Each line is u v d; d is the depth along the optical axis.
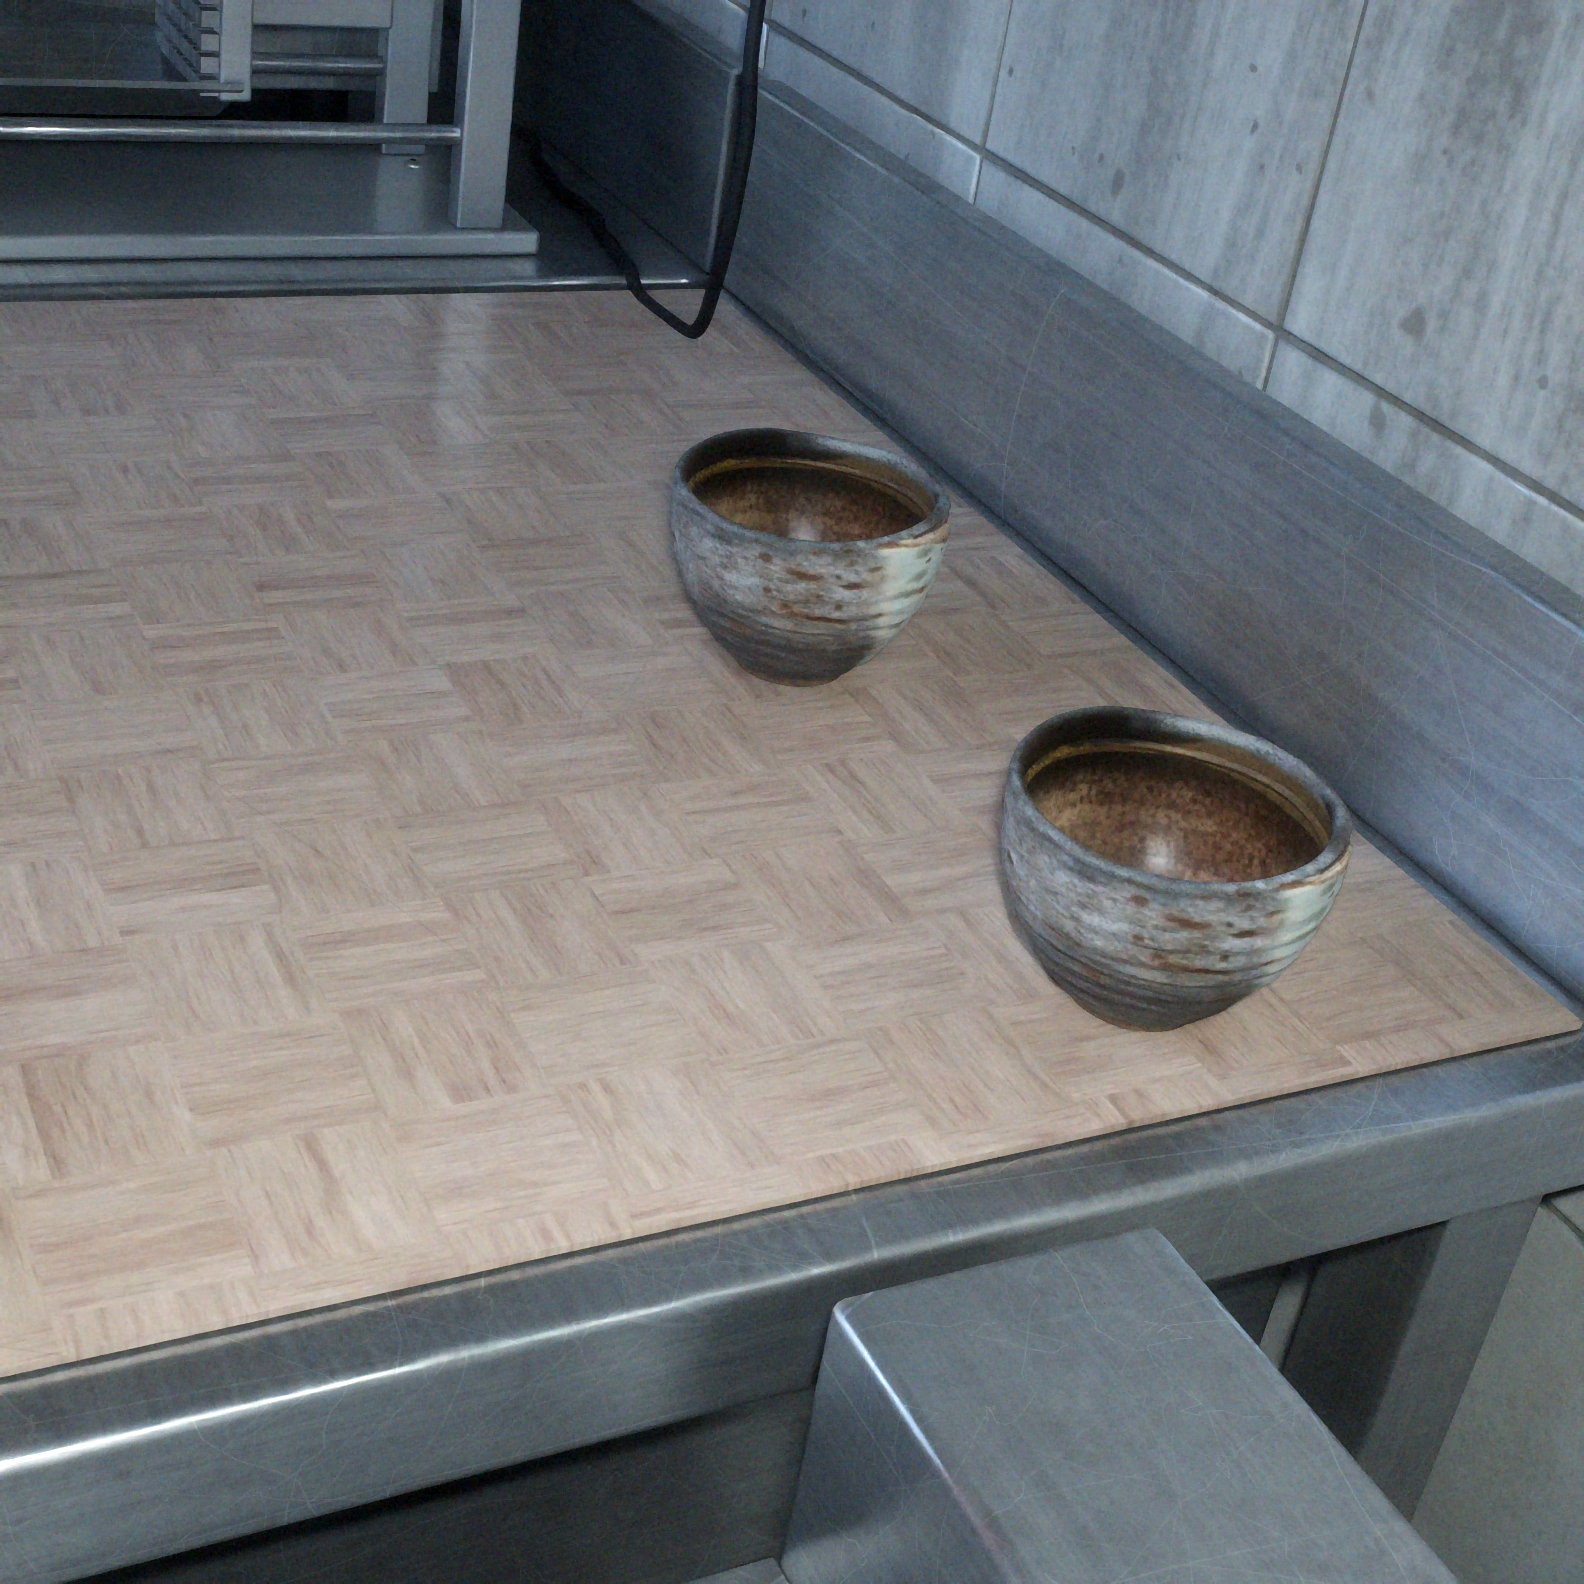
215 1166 0.513
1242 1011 0.626
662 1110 0.553
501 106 1.059
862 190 0.970
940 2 0.951
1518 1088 0.619
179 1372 0.464
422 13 1.138
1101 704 0.772
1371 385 0.751
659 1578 0.652
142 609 0.733
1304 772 0.610
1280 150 0.774
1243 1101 0.593
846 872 0.658
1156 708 0.776
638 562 0.816
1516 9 0.675
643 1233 0.517
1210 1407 0.470
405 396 0.918
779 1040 0.584
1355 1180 0.596
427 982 0.584
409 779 0.667
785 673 0.740
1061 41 0.878
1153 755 0.634
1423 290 0.722
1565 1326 0.718
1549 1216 0.720
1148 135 0.837
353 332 0.970
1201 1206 0.571
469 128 1.057
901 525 0.764
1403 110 0.720
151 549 0.770
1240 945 0.567
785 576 0.702
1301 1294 0.835
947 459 0.934
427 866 0.629
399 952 0.593
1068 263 0.891
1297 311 0.776
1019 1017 0.608
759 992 0.601
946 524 0.725
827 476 0.775
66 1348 0.461
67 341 0.916
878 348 0.973
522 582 0.789
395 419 0.896
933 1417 0.456
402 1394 0.477
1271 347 0.792
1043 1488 0.444
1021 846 0.580
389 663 0.726
